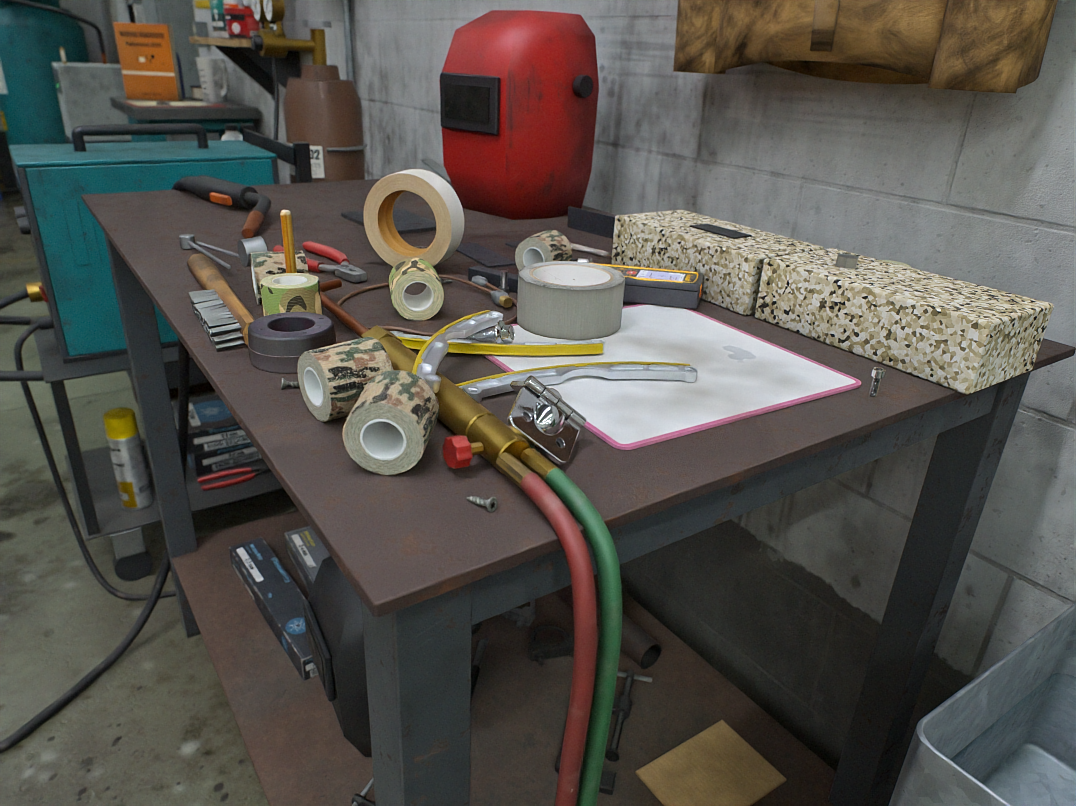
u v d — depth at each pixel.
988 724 0.666
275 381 0.601
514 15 1.130
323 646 1.011
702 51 1.014
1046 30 0.732
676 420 0.559
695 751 1.132
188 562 1.495
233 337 0.652
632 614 1.410
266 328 0.621
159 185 1.543
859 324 0.700
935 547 0.855
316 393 0.545
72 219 1.478
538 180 1.180
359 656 0.992
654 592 1.515
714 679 1.271
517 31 1.090
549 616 1.396
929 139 0.889
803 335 0.755
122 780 1.284
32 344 3.038
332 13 2.225
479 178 1.201
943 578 0.861
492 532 0.425
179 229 1.057
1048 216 0.804
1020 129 0.808
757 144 1.089
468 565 0.397
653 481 0.484
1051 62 0.773
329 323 0.638
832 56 0.865
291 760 1.094
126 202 1.210
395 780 0.475
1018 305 0.655
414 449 0.467
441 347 0.591
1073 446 0.830
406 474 0.479
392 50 1.960
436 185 0.862
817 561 1.157
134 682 1.479
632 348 0.693
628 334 0.727
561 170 1.194
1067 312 0.808
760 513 1.234
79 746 1.341
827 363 0.688
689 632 1.450
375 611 0.369
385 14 1.951
